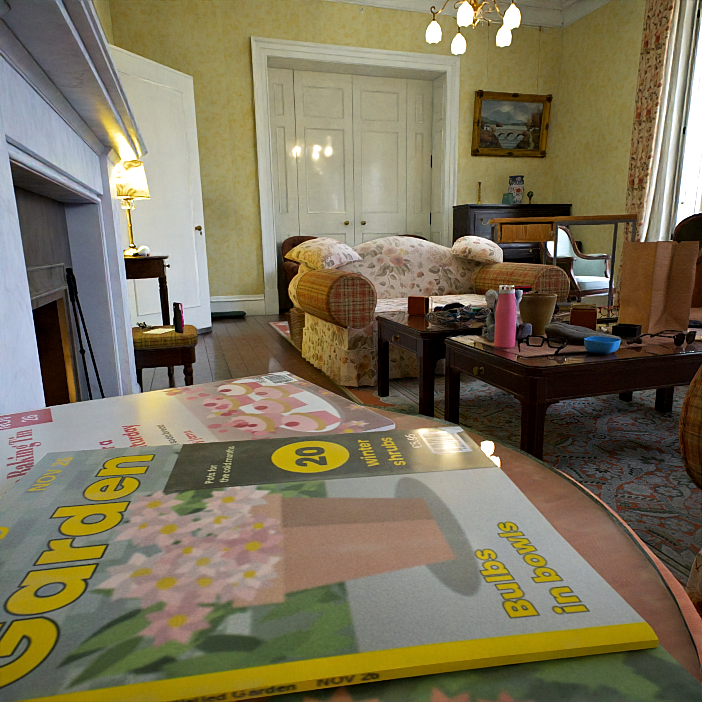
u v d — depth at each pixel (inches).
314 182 257.71
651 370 69.06
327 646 7.73
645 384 69.19
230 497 12.03
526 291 112.01
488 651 7.69
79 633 8.09
